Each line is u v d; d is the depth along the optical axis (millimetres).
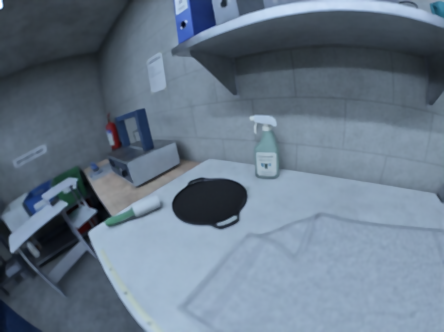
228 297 244
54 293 656
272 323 180
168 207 560
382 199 376
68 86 1407
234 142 856
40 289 602
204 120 918
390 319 83
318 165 631
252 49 535
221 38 392
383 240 247
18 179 952
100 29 1088
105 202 703
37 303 434
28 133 1044
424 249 148
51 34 634
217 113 844
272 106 655
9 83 604
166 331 178
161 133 1241
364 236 285
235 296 244
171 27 756
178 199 593
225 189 617
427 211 231
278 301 218
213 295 251
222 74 621
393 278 152
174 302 240
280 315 190
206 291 260
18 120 876
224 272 302
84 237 1501
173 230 447
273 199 523
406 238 211
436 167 259
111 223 447
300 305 198
